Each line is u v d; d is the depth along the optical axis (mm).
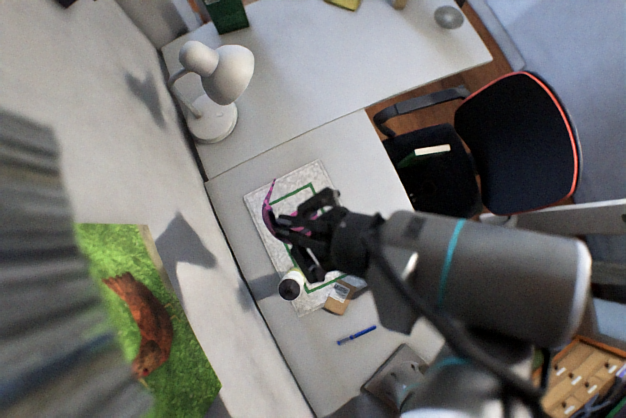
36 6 286
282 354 907
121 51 613
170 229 560
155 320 352
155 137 666
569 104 1359
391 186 904
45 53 305
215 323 567
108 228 335
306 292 889
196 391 356
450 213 1122
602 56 979
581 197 1550
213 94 604
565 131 636
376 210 901
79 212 310
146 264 390
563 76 1304
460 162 1125
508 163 869
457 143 1127
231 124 890
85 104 394
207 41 927
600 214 751
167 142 739
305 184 901
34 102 269
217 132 882
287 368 881
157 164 620
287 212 898
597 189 1389
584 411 561
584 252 167
